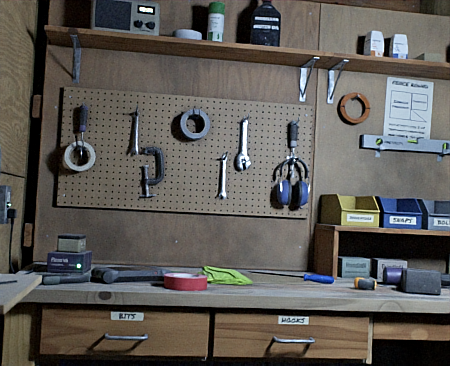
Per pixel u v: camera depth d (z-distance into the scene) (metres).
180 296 1.663
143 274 1.833
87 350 1.639
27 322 1.637
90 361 2.473
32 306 1.640
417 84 2.526
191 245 2.359
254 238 2.398
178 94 2.374
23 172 2.251
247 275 2.160
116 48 2.310
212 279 1.890
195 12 2.396
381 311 1.750
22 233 2.301
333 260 2.198
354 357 1.752
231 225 2.386
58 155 2.295
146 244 2.333
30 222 2.457
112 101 2.311
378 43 2.363
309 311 1.737
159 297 1.654
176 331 1.677
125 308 1.659
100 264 2.307
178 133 2.345
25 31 2.133
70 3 2.323
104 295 1.632
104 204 2.292
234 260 2.382
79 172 2.283
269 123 2.402
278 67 2.439
